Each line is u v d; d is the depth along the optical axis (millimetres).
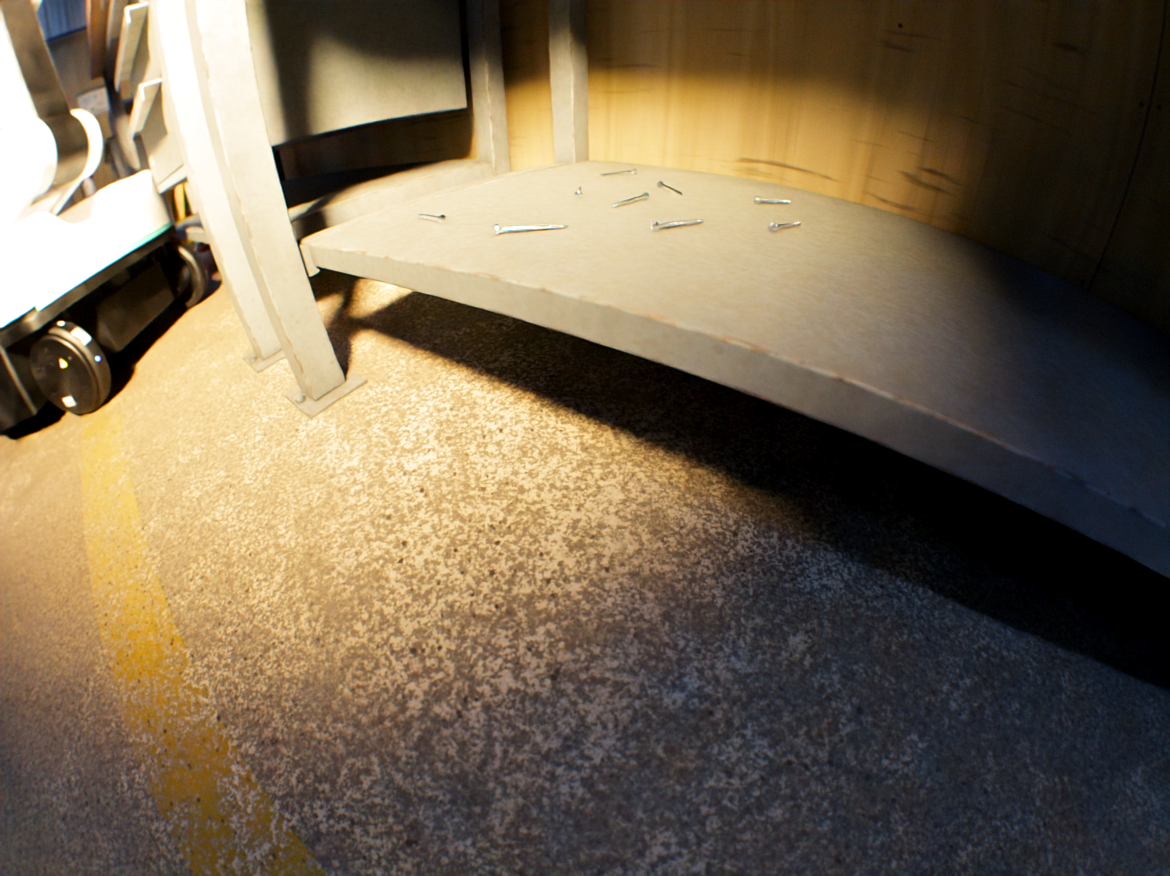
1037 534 303
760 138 596
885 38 389
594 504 366
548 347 563
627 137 720
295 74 442
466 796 195
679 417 451
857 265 296
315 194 749
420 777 202
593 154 779
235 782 175
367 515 356
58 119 308
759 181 594
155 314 664
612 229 342
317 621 276
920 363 186
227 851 138
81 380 448
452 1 571
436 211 437
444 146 961
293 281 397
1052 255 409
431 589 304
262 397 501
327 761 200
